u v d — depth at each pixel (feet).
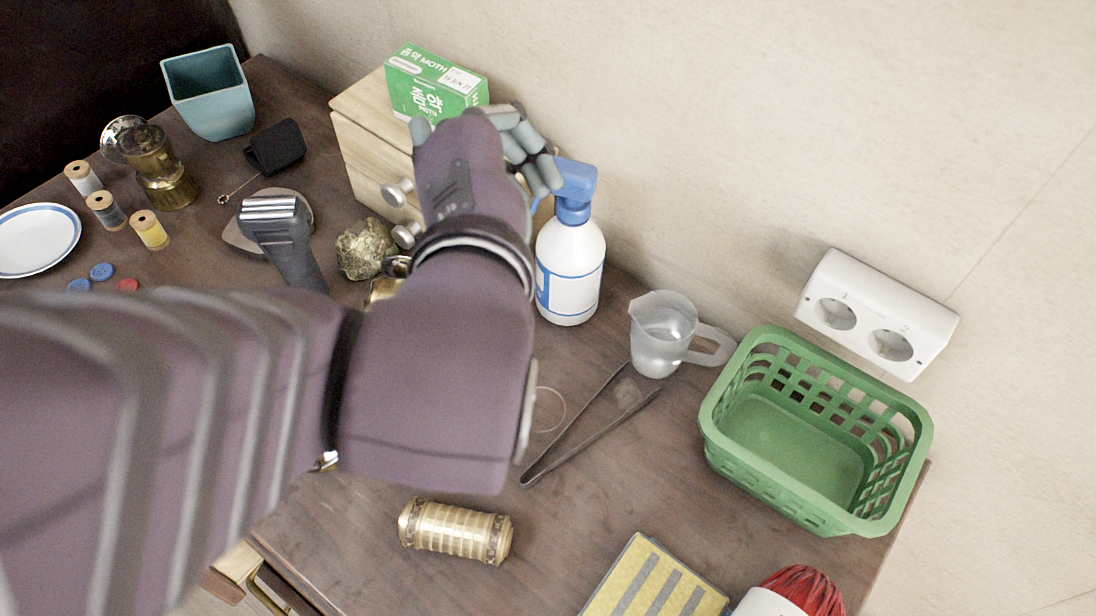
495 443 0.908
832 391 2.294
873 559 2.216
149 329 0.466
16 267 2.641
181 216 2.842
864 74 1.680
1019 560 2.542
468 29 2.440
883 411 2.234
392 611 2.066
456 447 0.903
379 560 2.144
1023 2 1.384
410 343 0.917
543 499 2.272
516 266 1.169
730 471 2.344
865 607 3.529
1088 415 1.940
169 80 2.877
